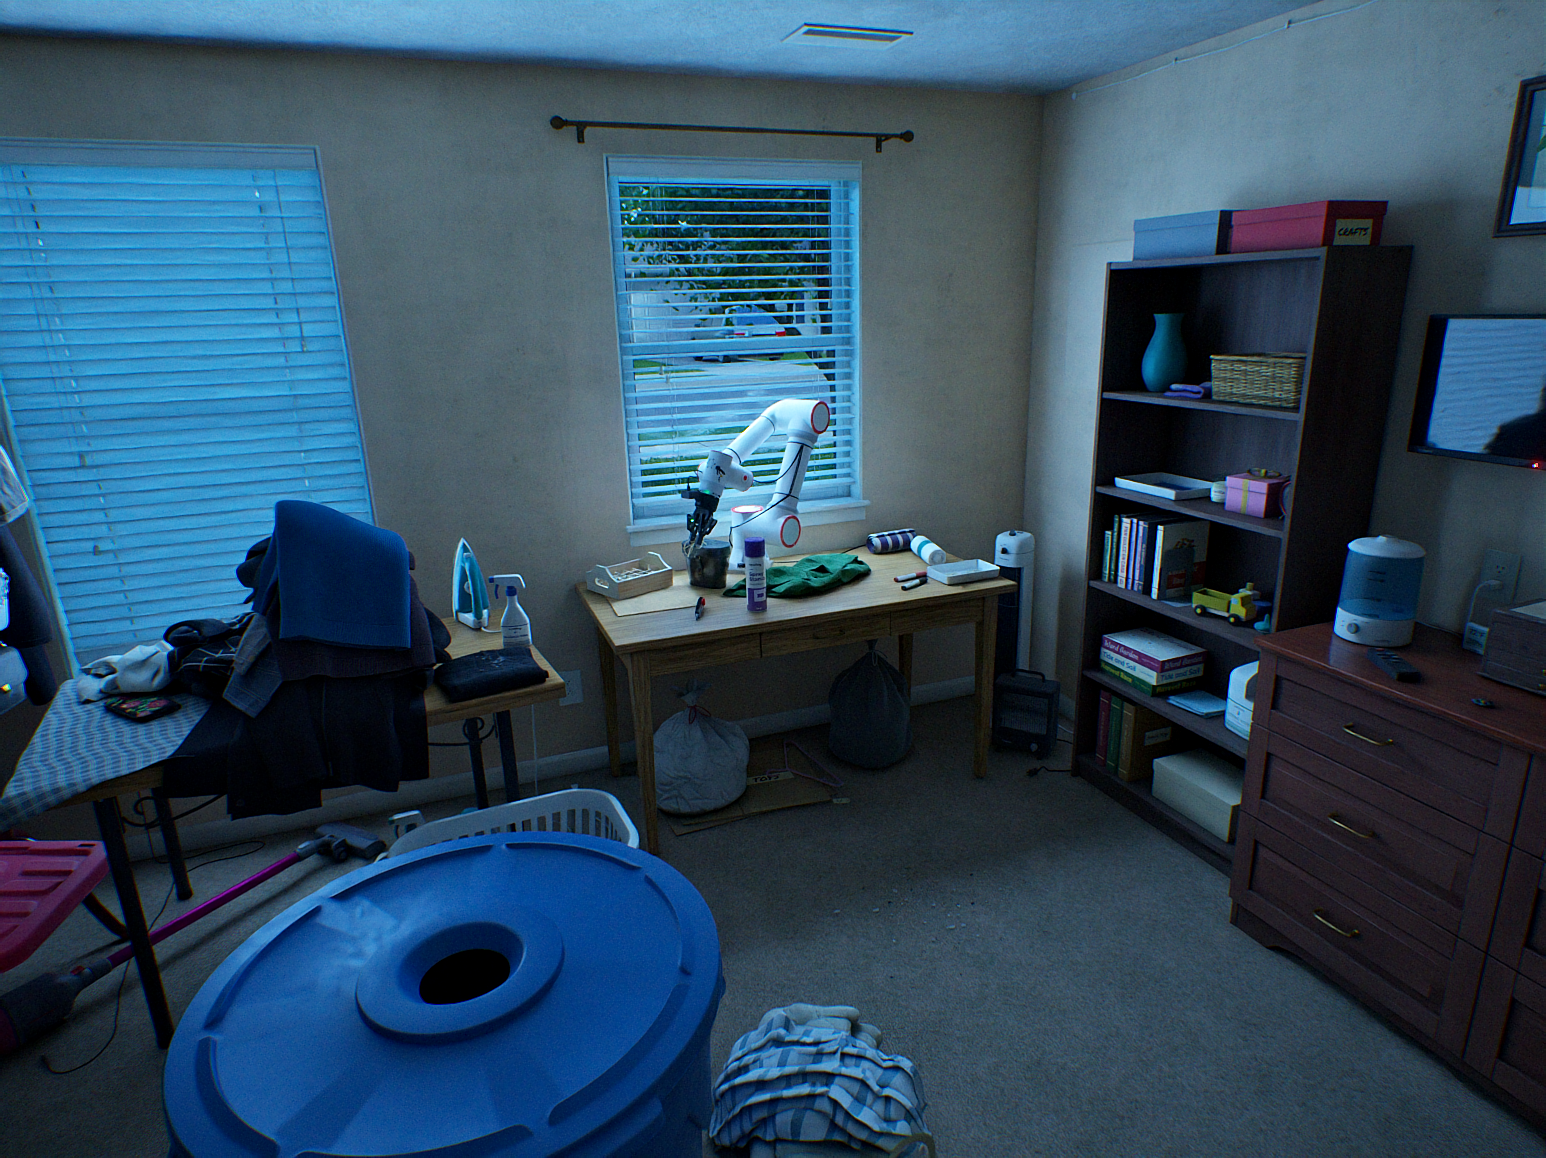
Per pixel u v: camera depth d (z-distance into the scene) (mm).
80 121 2545
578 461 3280
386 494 3078
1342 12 2442
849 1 2384
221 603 3022
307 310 2888
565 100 2968
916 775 3483
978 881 2840
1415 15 2280
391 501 3089
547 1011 1177
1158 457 3187
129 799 3032
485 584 3273
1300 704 2295
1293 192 2647
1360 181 2462
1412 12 2286
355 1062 1105
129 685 2421
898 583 3240
